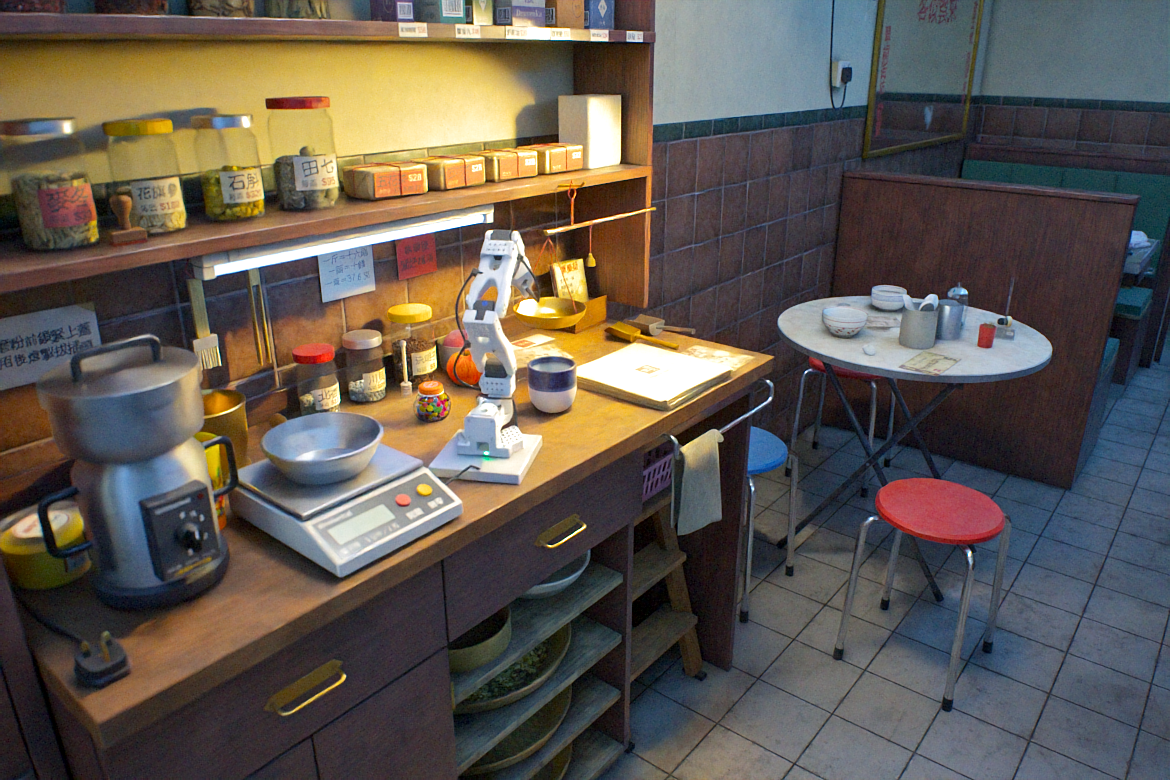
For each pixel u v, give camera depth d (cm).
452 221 151.0
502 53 176.0
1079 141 419.1
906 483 215.3
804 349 228.2
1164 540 272.3
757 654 221.7
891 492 210.9
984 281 303.5
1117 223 271.6
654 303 242.8
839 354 221.8
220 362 138.0
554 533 137.8
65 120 103.1
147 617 97.2
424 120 164.4
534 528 133.4
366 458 114.5
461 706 144.6
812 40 281.4
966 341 232.0
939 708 202.2
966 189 298.5
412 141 163.3
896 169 369.3
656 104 221.8
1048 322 293.6
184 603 99.8
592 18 174.8
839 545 271.4
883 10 315.5
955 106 409.8
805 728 196.7
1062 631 229.1
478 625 149.3
